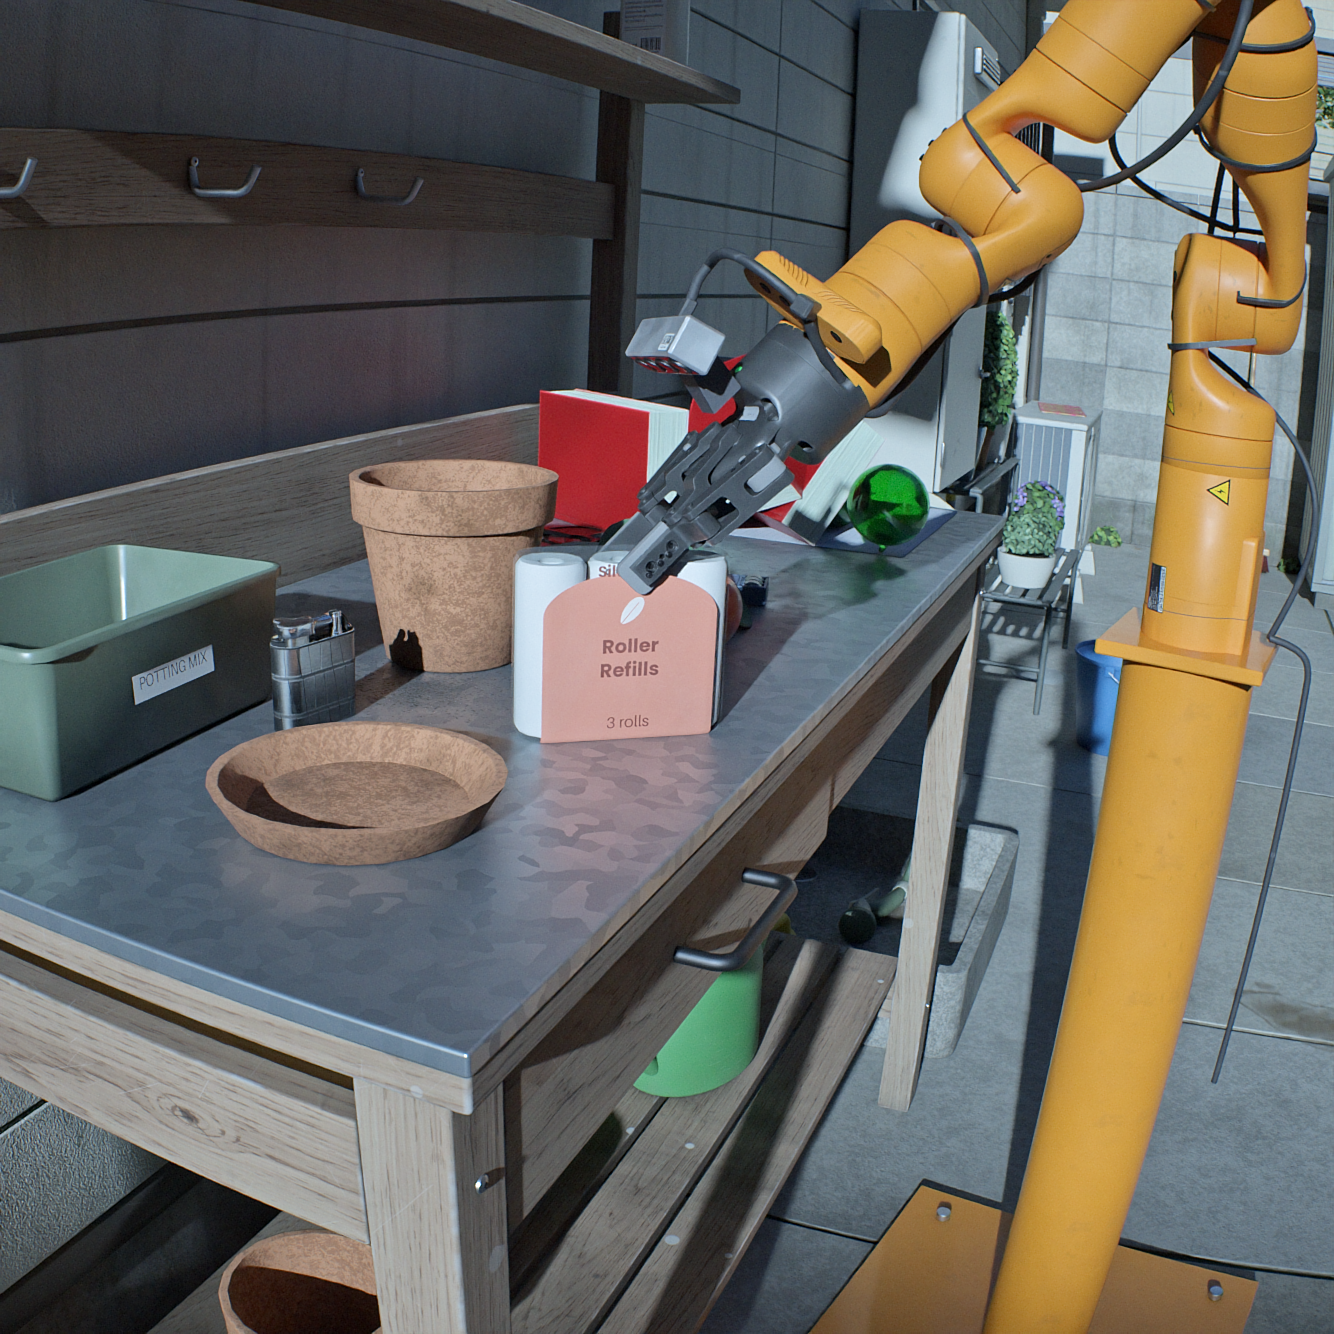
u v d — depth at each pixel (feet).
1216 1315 4.339
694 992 2.483
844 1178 5.336
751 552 4.208
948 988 6.098
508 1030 1.599
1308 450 17.864
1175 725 3.333
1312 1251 4.697
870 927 7.055
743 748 2.526
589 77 4.424
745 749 2.521
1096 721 10.352
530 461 4.790
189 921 1.756
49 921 1.753
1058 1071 3.803
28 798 2.104
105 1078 1.865
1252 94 2.458
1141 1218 5.021
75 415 3.016
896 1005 5.675
